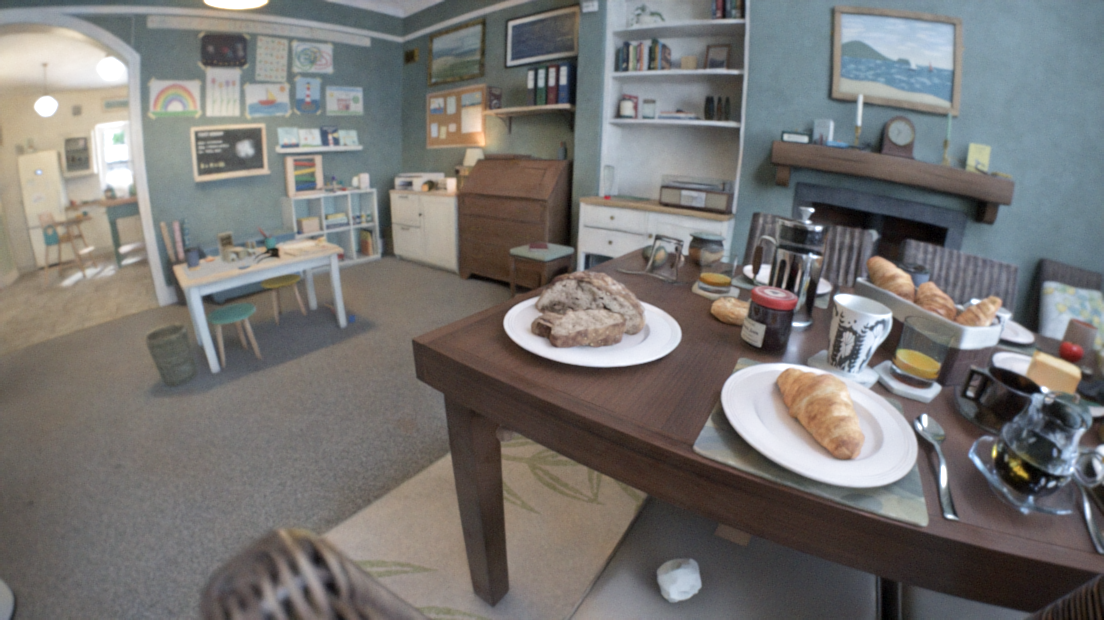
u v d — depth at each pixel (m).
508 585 0.832
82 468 0.875
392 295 2.948
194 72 2.259
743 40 2.066
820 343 0.593
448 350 0.547
